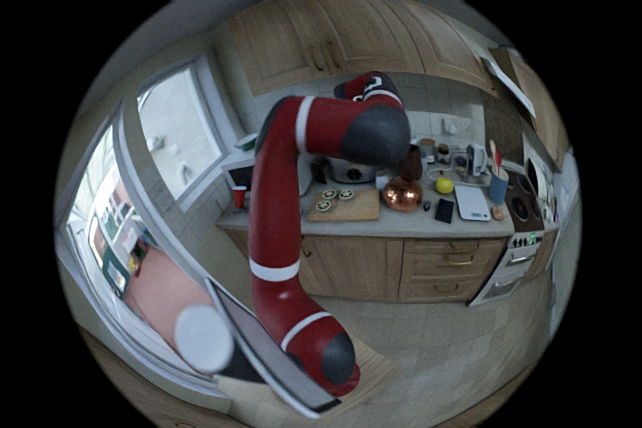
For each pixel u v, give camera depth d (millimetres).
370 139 260
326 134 276
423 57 443
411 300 1183
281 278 397
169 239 941
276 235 357
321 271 1189
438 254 814
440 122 886
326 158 1022
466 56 272
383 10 267
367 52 528
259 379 169
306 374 255
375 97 314
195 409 293
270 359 200
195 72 858
